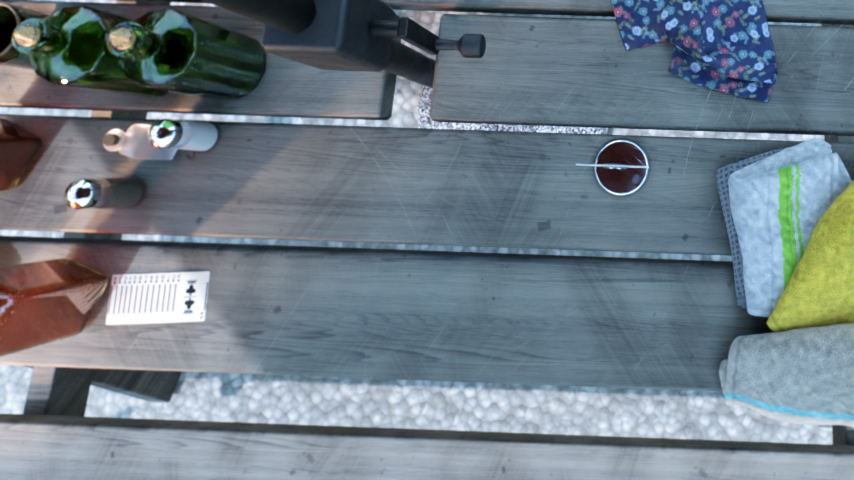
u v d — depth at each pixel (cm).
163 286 82.7
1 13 84.4
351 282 83.0
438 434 107.1
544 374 80.5
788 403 77.6
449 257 83.8
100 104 88.1
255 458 104.9
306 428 107.6
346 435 105.9
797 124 87.5
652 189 85.6
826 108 88.0
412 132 87.3
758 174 81.1
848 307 78.3
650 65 89.4
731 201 81.1
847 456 105.1
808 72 89.2
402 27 64.9
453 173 86.1
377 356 81.0
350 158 86.5
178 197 85.3
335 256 83.7
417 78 89.6
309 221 84.7
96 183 78.7
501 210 85.0
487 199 85.3
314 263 83.5
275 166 86.3
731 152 86.7
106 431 105.8
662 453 105.1
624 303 82.4
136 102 88.2
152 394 140.0
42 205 85.1
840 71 89.2
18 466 104.6
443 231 84.4
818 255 76.7
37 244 84.0
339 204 85.2
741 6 91.0
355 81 88.9
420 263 83.5
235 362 80.8
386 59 69.7
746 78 87.7
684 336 81.5
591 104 88.1
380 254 84.0
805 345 76.4
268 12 54.1
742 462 104.8
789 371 76.6
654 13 90.0
